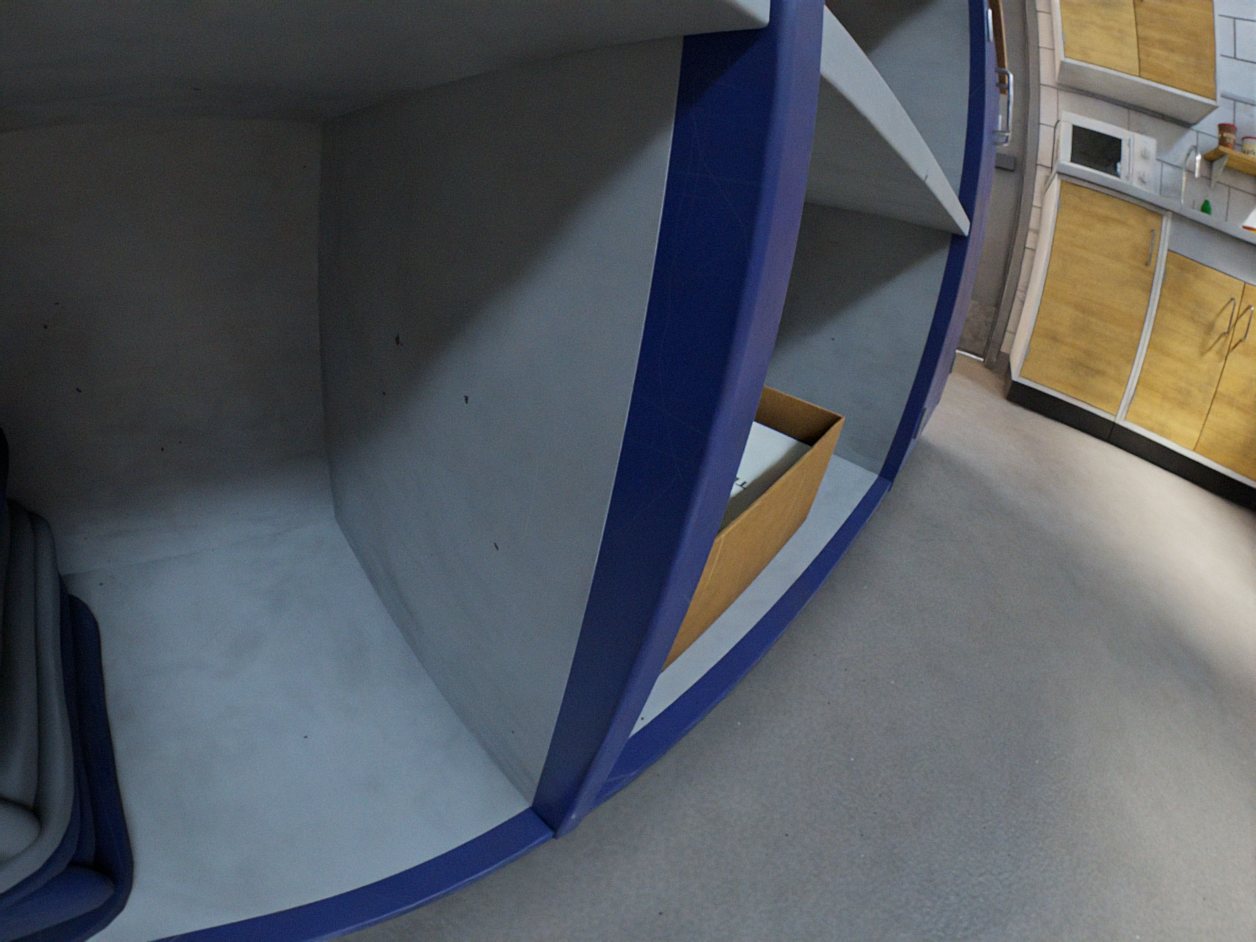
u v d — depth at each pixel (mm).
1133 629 285
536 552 161
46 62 80
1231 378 488
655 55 100
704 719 358
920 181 205
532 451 156
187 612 284
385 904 125
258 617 303
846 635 448
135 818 114
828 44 95
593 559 137
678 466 111
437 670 272
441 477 215
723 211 94
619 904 185
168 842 111
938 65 464
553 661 162
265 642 283
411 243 212
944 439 983
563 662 157
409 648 310
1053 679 286
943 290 519
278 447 380
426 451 224
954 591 492
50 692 113
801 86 83
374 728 240
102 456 278
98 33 74
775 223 90
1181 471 666
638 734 258
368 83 177
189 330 307
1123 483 701
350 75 161
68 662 159
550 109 131
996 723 268
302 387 380
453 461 202
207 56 117
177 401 313
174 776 156
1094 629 327
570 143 126
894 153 160
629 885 201
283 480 390
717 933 149
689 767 309
